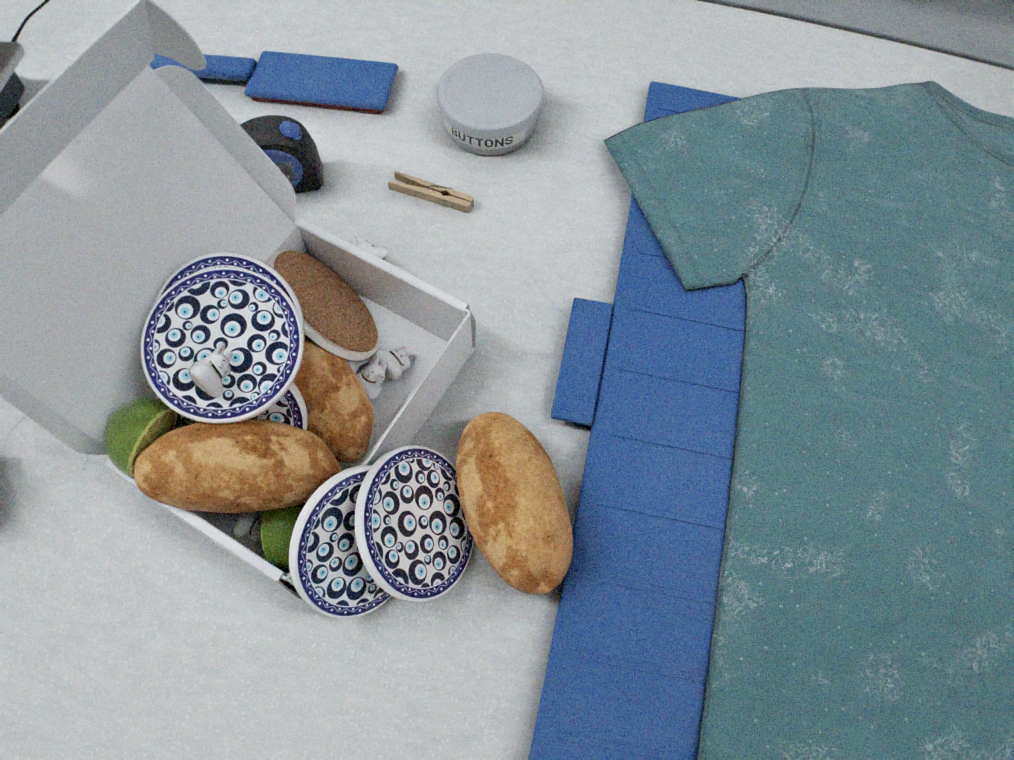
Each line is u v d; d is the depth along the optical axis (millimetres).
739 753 470
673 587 517
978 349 580
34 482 558
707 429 560
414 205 651
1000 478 539
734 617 505
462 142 662
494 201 653
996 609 503
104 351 486
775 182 639
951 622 500
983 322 589
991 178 645
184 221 510
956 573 513
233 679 507
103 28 742
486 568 536
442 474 527
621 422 562
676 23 737
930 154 653
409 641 517
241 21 741
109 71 439
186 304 480
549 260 630
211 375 452
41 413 456
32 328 454
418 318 594
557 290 620
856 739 472
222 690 504
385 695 504
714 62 717
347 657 513
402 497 497
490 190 657
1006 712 476
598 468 549
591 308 594
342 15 742
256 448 464
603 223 644
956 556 518
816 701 482
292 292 503
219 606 525
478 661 512
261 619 522
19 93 685
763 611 506
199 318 479
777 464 545
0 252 435
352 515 488
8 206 432
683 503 539
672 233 617
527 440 522
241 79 693
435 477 522
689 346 585
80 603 525
